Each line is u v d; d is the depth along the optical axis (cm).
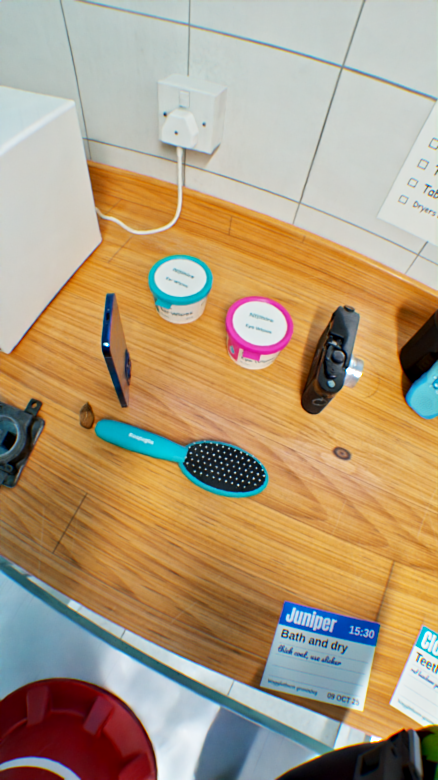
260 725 32.8
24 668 33.1
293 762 31.4
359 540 41.0
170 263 49.5
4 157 31.1
